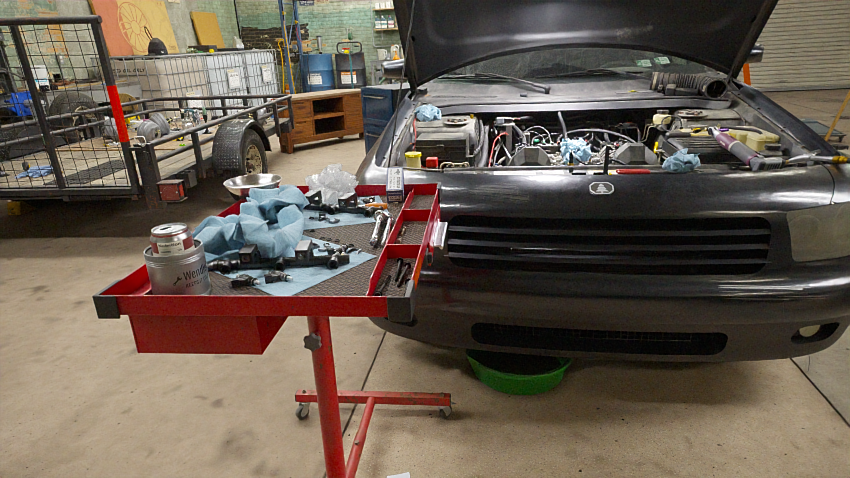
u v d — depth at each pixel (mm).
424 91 3168
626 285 1679
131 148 3322
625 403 1966
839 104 8320
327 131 7085
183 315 1005
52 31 6807
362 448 1680
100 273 3322
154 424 1971
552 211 1671
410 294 881
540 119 2899
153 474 1744
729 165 1967
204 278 967
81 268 3411
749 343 1739
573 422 1881
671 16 2509
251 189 1363
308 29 11101
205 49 9003
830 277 1664
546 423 1881
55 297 3027
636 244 1673
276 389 2131
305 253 1031
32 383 2256
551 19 2577
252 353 1020
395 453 1775
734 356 1775
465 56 2776
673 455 1724
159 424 1970
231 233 1110
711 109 2581
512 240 1753
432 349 2352
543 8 2530
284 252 1115
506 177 1800
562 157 2437
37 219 4445
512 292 1728
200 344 1024
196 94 7824
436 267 1816
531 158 2131
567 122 2870
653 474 1655
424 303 1834
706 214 1612
